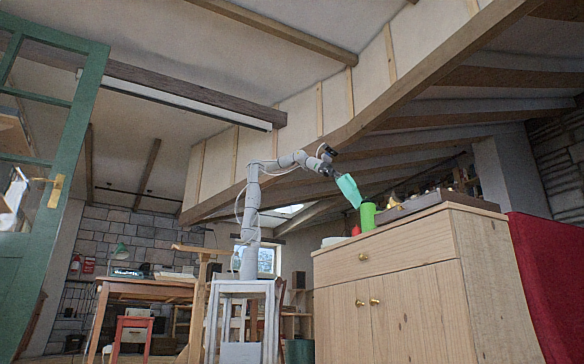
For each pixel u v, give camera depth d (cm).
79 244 629.6
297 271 770.6
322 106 338.2
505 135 482.1
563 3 188.7
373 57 295.1
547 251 145.2
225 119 335.5
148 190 611.0
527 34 244.2
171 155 495.9
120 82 297.5
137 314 574.9
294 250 824.0
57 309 580.1
